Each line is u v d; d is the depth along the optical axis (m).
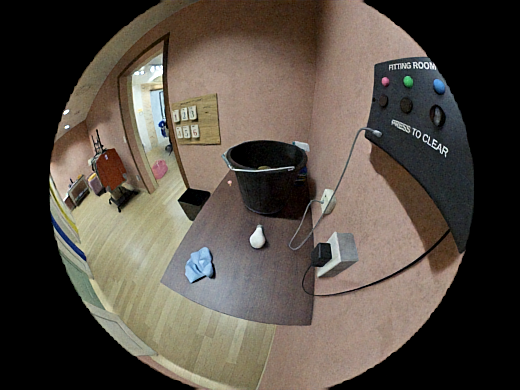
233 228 0.538
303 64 0.600
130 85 0.860
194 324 0.604
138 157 1.571
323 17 0.188
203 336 0.520
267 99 0.824
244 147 0.619
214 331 0.590
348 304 0.145
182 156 1.288
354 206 0.248
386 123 0.111
